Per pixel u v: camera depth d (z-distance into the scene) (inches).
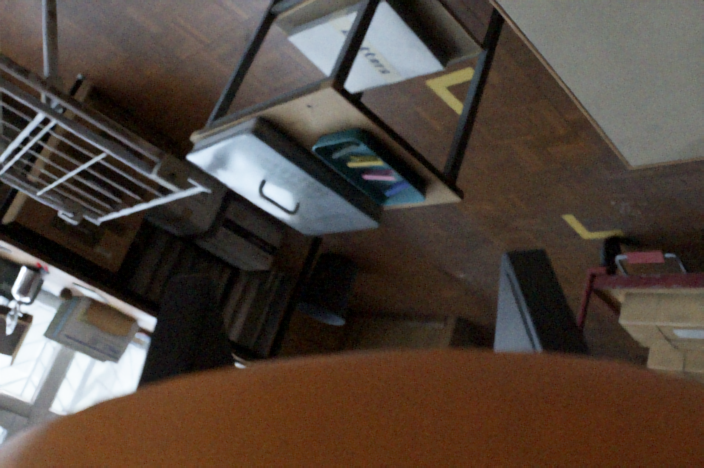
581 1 12.88
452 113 70.71
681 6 12.01
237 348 108.07
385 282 135.11
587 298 78.84
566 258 94.24
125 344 108.18
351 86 57.73
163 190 110.12
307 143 44.11
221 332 2.66
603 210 77.99
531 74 60.04
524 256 2.46
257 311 155.43
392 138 39.74
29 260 90.35
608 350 126.48
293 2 52.11
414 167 42.00
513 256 2.47
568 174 73.53
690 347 77.81
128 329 107.13
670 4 12.07
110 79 91.73
